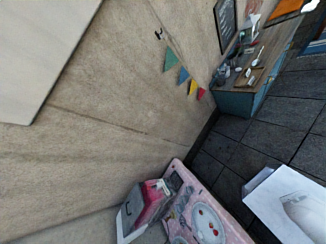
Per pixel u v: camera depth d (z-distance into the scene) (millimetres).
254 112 1320
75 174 542
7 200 409
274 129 1113
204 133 1558
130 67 506
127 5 407
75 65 381
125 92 540
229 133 1433
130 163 778
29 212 475
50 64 330
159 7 483
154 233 836
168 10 515
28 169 412
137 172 878
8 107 311
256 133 1212
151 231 837
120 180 782
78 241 582
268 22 1319
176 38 606
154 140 854
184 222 800
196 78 885
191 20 623
